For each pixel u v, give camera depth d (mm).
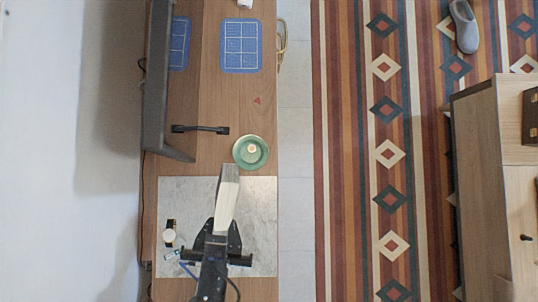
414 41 1717
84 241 707
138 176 1069
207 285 669
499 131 1246
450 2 1743
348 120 1667
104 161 808
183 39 751
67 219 639
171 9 633
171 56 640
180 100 743
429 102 1686
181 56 736
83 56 701
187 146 855
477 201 1378
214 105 1097
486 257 1328
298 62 1697
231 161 1079
